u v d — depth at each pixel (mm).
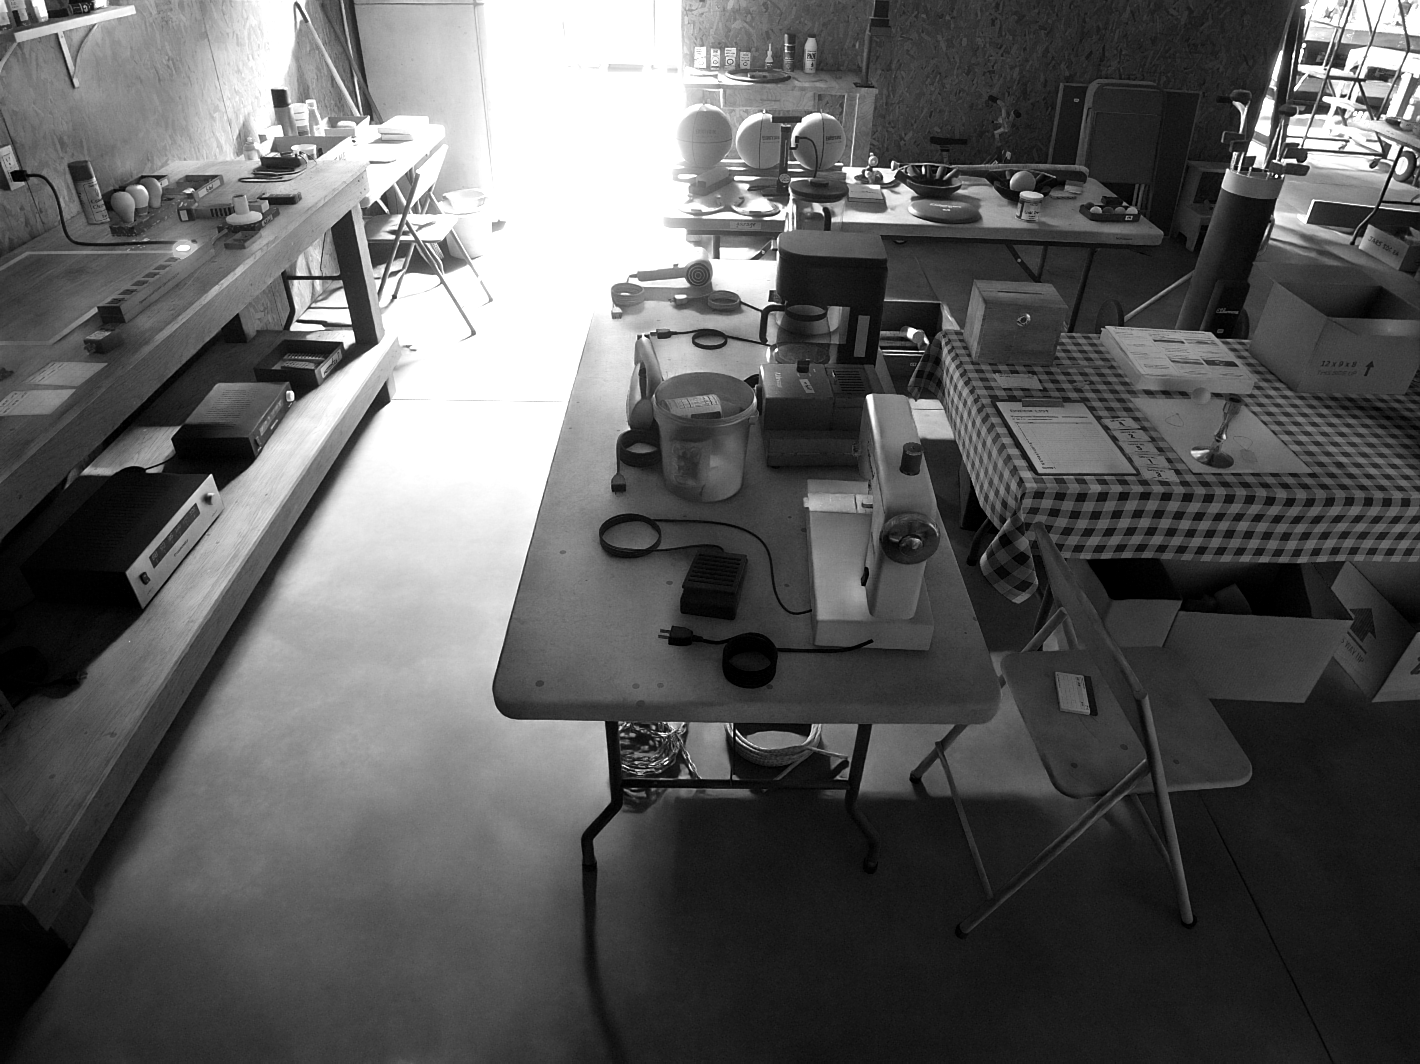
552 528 1591
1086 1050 1567
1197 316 3598
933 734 2173
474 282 4486
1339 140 7676
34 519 2408
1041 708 1681
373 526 2797
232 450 2606
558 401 3490
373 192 3277
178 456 2605
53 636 2004
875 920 1772
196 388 2997
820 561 1436
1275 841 1933
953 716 1285
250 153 3168
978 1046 1573
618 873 1844
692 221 3079
